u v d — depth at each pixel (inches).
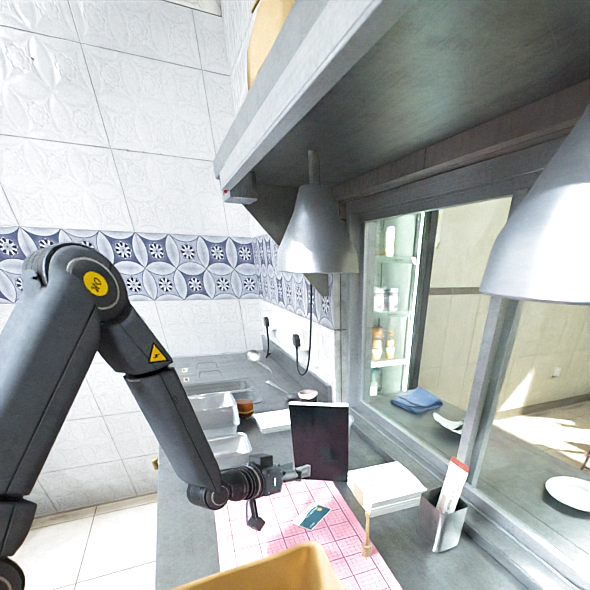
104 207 61.50
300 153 24.72
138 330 14.80
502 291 9.21
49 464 78.44
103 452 82.10
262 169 29.30
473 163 22.33
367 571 24.83
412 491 30.83
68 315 12.52
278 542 27.23
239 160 21.21
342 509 31.01
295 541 27.36
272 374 67.92
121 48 53.55
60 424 13.05
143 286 69.51
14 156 54.38
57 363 12.52
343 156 25.18
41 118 53.65
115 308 13.96
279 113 14.01
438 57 12.87
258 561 12.77
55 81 52.47
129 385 16.75
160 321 73.75
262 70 16.42
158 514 30.17
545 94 15.44
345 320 44.65
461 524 25.88
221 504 21.03
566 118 15.47
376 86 15.10
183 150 62.15
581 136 7.84
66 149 56.28
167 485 34.03
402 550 26.90
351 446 41.95
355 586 23.67
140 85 56.22
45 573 68.68
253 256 75.07
